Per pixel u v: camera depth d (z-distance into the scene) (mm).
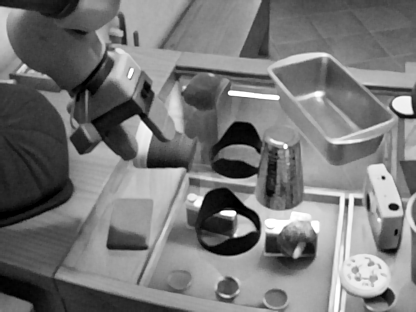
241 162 890
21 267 721
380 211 757
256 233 764
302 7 3784
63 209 832
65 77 643
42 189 816
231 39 2388
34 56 624
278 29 3505
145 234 779
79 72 641
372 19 3626
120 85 654
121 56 684
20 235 774
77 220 814
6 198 787
